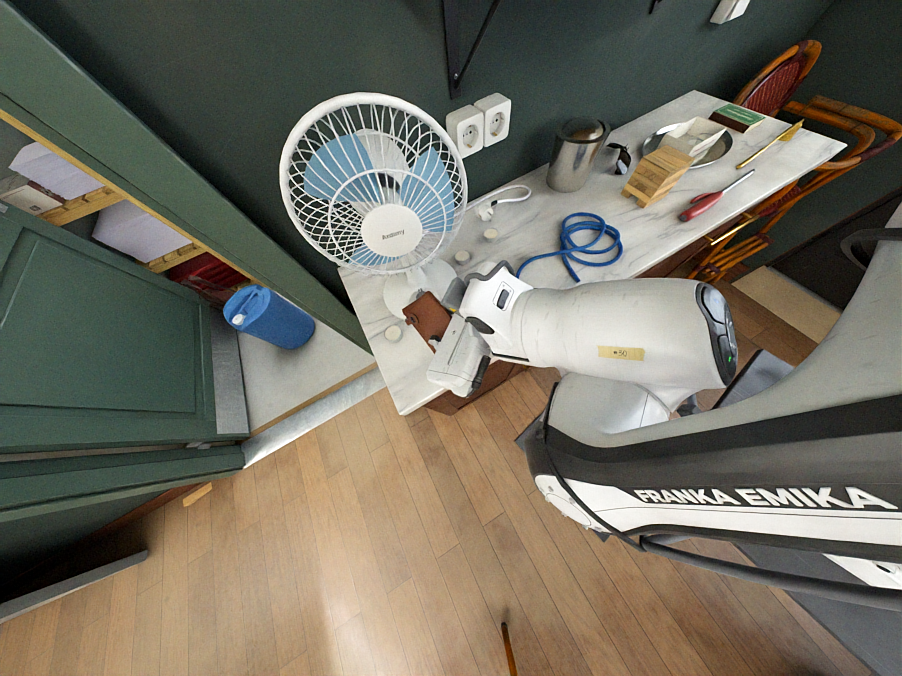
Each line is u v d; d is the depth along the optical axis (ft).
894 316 0.237
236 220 1.205
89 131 0.800
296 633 3.090
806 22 2.527
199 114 1.007
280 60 1.002
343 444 4.028
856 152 2.500
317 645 3.019
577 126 1.697
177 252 4.388
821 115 2.586
